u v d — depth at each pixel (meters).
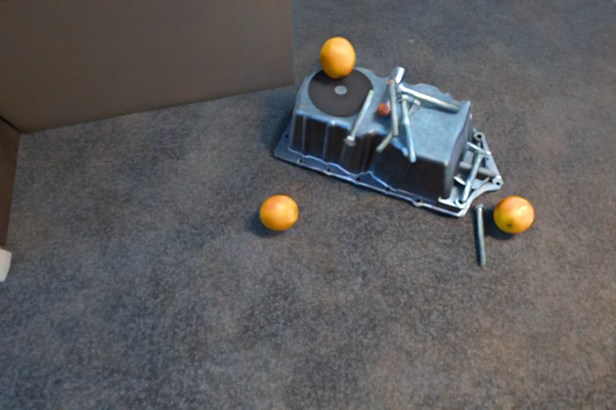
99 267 0.617
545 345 0.577
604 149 0.761
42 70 0.633
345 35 0.907
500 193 0.705
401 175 0.646
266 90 0.815
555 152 0.755
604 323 0.596
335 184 0.705
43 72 0.636
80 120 0.749
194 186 0.695
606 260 0.646
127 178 0.699
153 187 0.691
